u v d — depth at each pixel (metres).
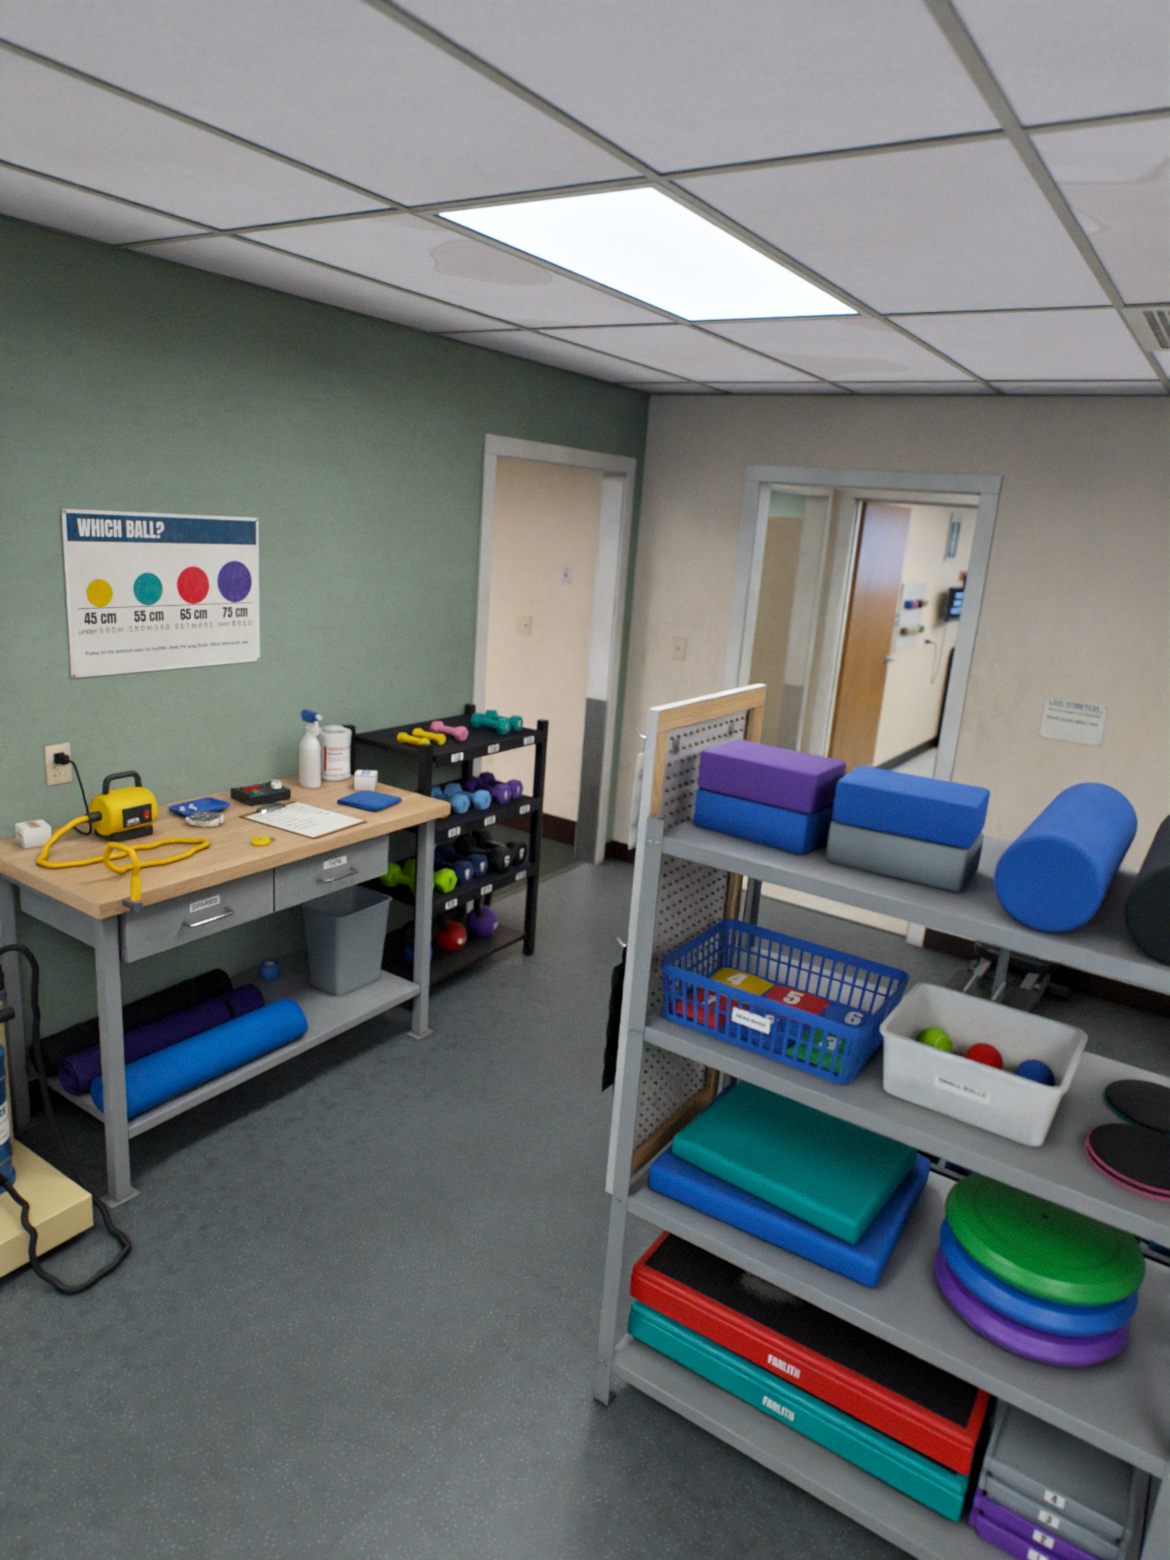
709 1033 1.891
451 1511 1.894
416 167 1.849
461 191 1.971
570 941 4.442
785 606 6.293
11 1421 2.005
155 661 3.014
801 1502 1.964
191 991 3.161
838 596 6.050
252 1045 2.929
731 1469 2.021
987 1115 1.646
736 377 4.193
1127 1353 1.714
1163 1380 1.663
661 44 1.297
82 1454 1.949
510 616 5.684
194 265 2.828
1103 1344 1.668
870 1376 1.874
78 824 2.892
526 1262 2.533
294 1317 2.310
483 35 1.310
